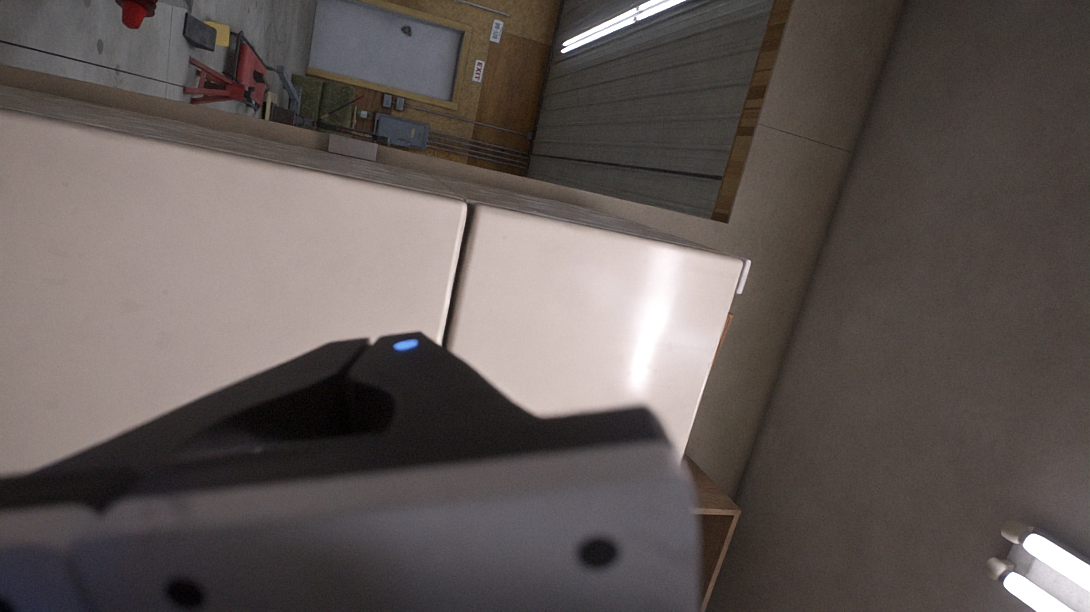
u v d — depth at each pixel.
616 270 0.889
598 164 6.206
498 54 8.416
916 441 1.436
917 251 1.507
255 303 0.771
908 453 1.452
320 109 6.905
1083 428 1.107
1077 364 1.132
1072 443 1.121
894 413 1.506
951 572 1.306
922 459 1.414
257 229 0.744
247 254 0.750
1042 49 1.271
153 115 1.273
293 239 0.759
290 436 0.088
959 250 1.399
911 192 1.548
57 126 0.657
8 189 0.662
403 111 8.325
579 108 7.106
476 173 1.490
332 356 0.103
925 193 1.507
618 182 5.687
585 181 6.558
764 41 1.668
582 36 7.119
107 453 0.073
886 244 1.602
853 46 1.648
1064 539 1.109
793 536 1.770
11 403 0.730
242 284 0.759
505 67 8.494
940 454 1.373
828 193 1.774
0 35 1.553
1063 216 1.191
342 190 0.756
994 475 1.251
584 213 1.217
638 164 5.322
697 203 4.285
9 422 0.736
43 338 0.718
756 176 1.694
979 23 1.422
